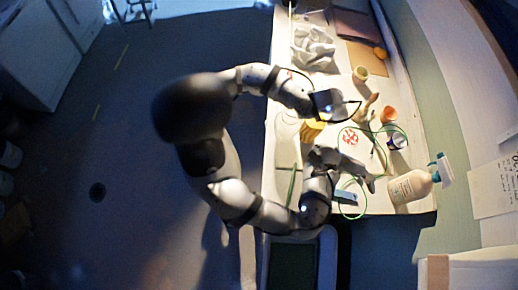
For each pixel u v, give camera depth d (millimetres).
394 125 850
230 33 2226
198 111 334
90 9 1861
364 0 1237
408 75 891
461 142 585
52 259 1234
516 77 234
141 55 2053
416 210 712
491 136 466
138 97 1851
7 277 948
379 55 991
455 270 300
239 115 1832
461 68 589
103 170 1566
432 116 740
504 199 394
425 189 568
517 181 363
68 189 1474
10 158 1388
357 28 1059
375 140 820
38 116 1711
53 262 1226
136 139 1691
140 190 1532
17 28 1118
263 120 1826
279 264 1354
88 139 1659
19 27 1134
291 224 461
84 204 1443
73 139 1648
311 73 931
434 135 722
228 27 2264
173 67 2003
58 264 1227
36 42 1344
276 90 501
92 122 1725
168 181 1576
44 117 1712
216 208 481
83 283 1204
